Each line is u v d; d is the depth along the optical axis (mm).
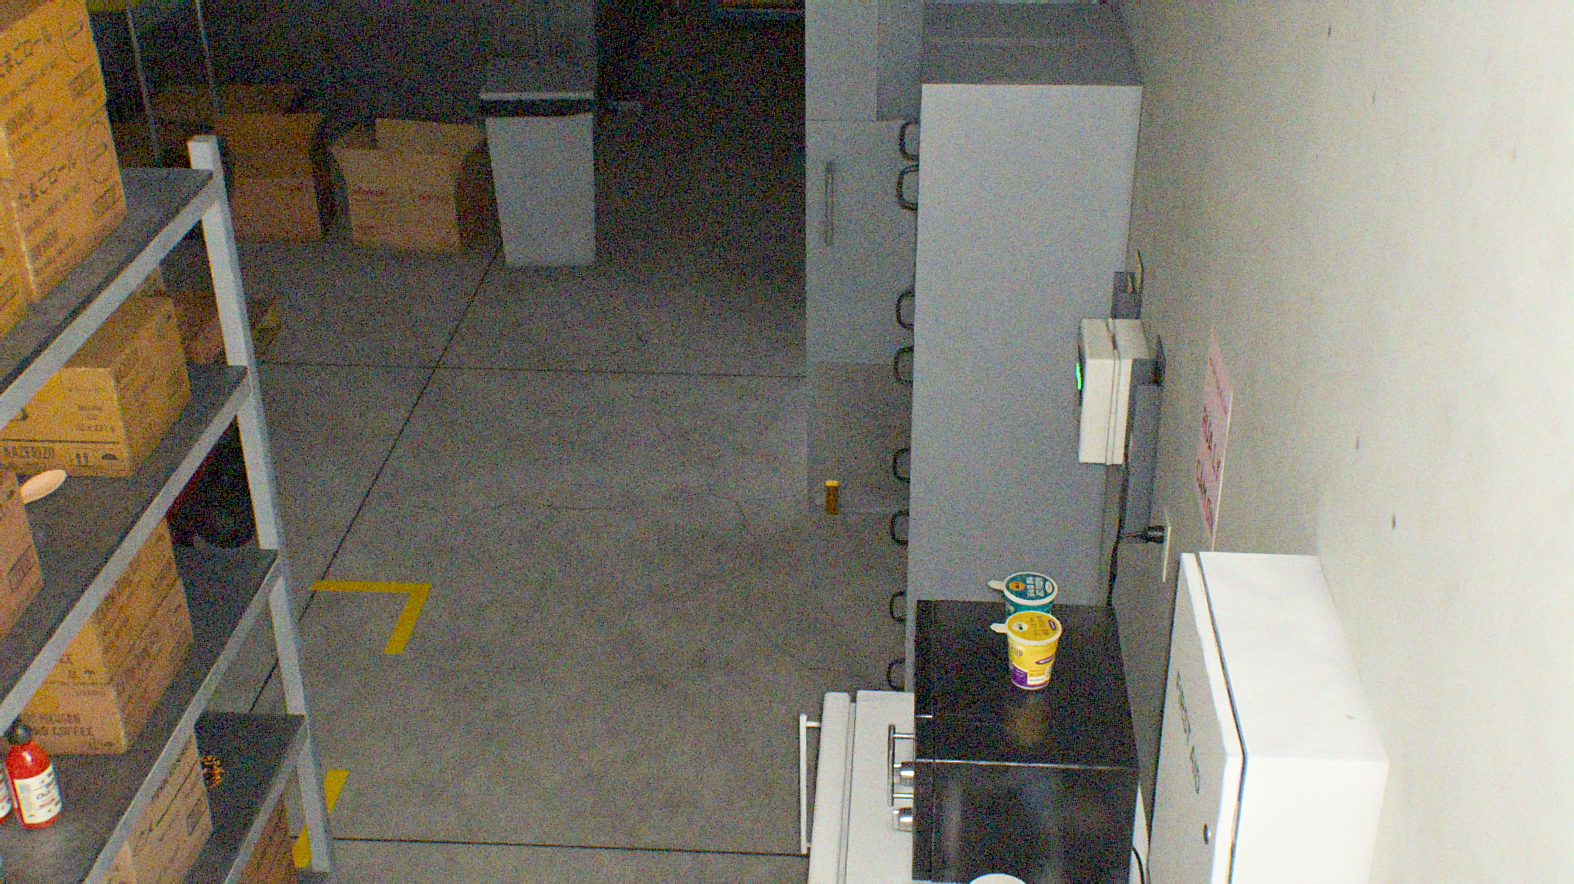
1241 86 2636
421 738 4785
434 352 6772
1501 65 1477
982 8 4264
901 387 5479
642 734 4788
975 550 4325
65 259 2941
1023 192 3886
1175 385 3189
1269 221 2395
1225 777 1769
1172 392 3223
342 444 6166
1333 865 1808
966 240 3948
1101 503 4239
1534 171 1390
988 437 4176
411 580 5436
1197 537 2906
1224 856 1815
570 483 5925
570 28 8715
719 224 7840
